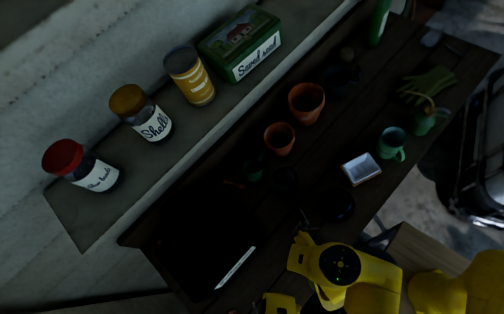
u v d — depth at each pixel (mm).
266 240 888
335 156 959
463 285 589
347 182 914
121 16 468
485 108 1496
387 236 1126
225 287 853
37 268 686
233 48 547
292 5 661
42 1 264
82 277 844
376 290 418
